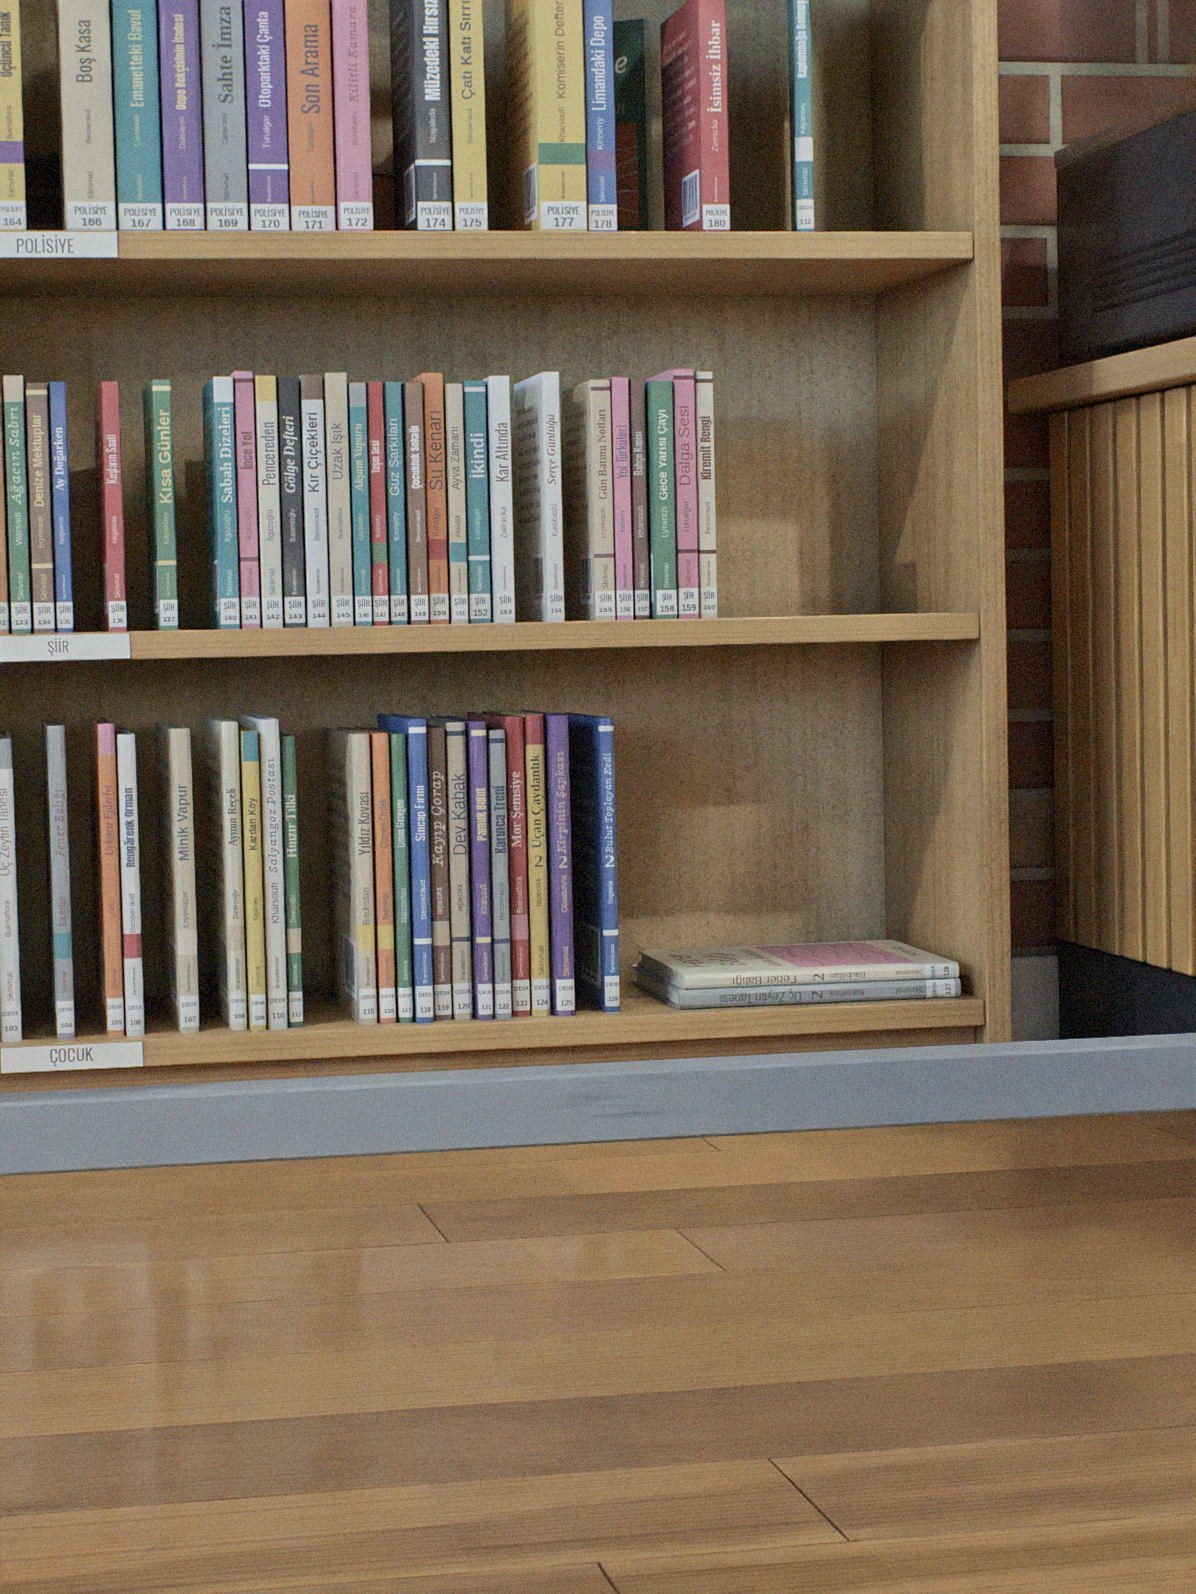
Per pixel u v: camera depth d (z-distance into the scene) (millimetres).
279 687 2769
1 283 2592
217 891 2614
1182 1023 2619
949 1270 1971
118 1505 1483
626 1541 1407
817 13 2832
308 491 2501
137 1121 1324
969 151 2579
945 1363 1727
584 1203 2225
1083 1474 1499
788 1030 2579
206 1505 1480
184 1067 2511
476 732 2532
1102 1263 1981
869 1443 1564
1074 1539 1394
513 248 2500
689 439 2559
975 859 2626
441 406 2526
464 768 2546
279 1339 1822
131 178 2465
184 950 2505
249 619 2499
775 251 2542
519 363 2796
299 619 2507
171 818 2529
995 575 2590
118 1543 1422
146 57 2463
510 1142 1356
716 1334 1809
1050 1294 1895
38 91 2702
